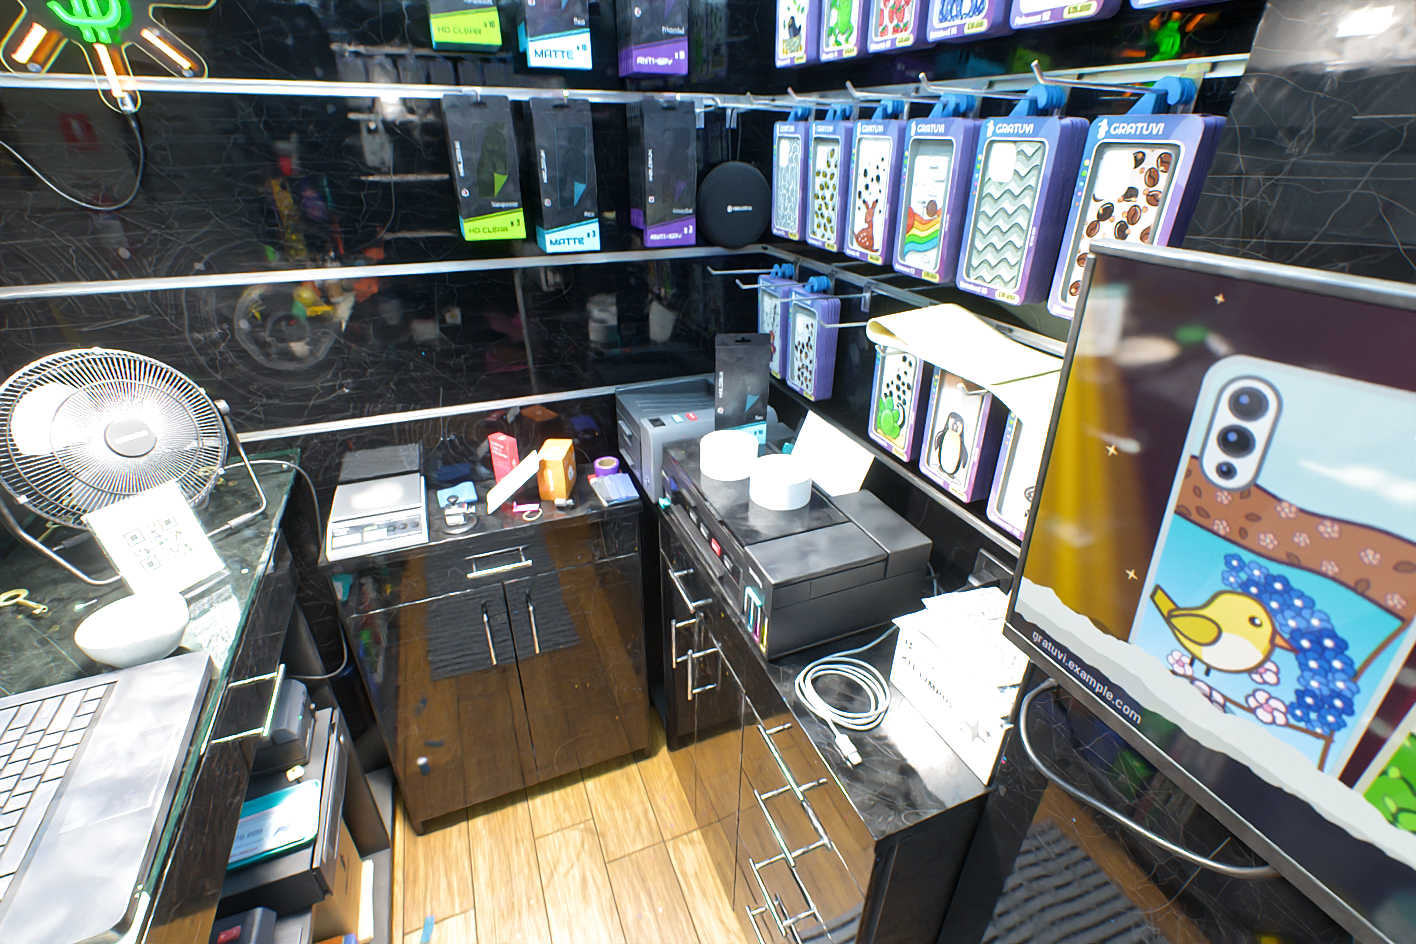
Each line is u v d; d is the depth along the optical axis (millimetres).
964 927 817
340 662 1472
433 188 1141
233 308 1108
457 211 1171
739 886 1282
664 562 1387
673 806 1657
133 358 894
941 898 833
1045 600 509
